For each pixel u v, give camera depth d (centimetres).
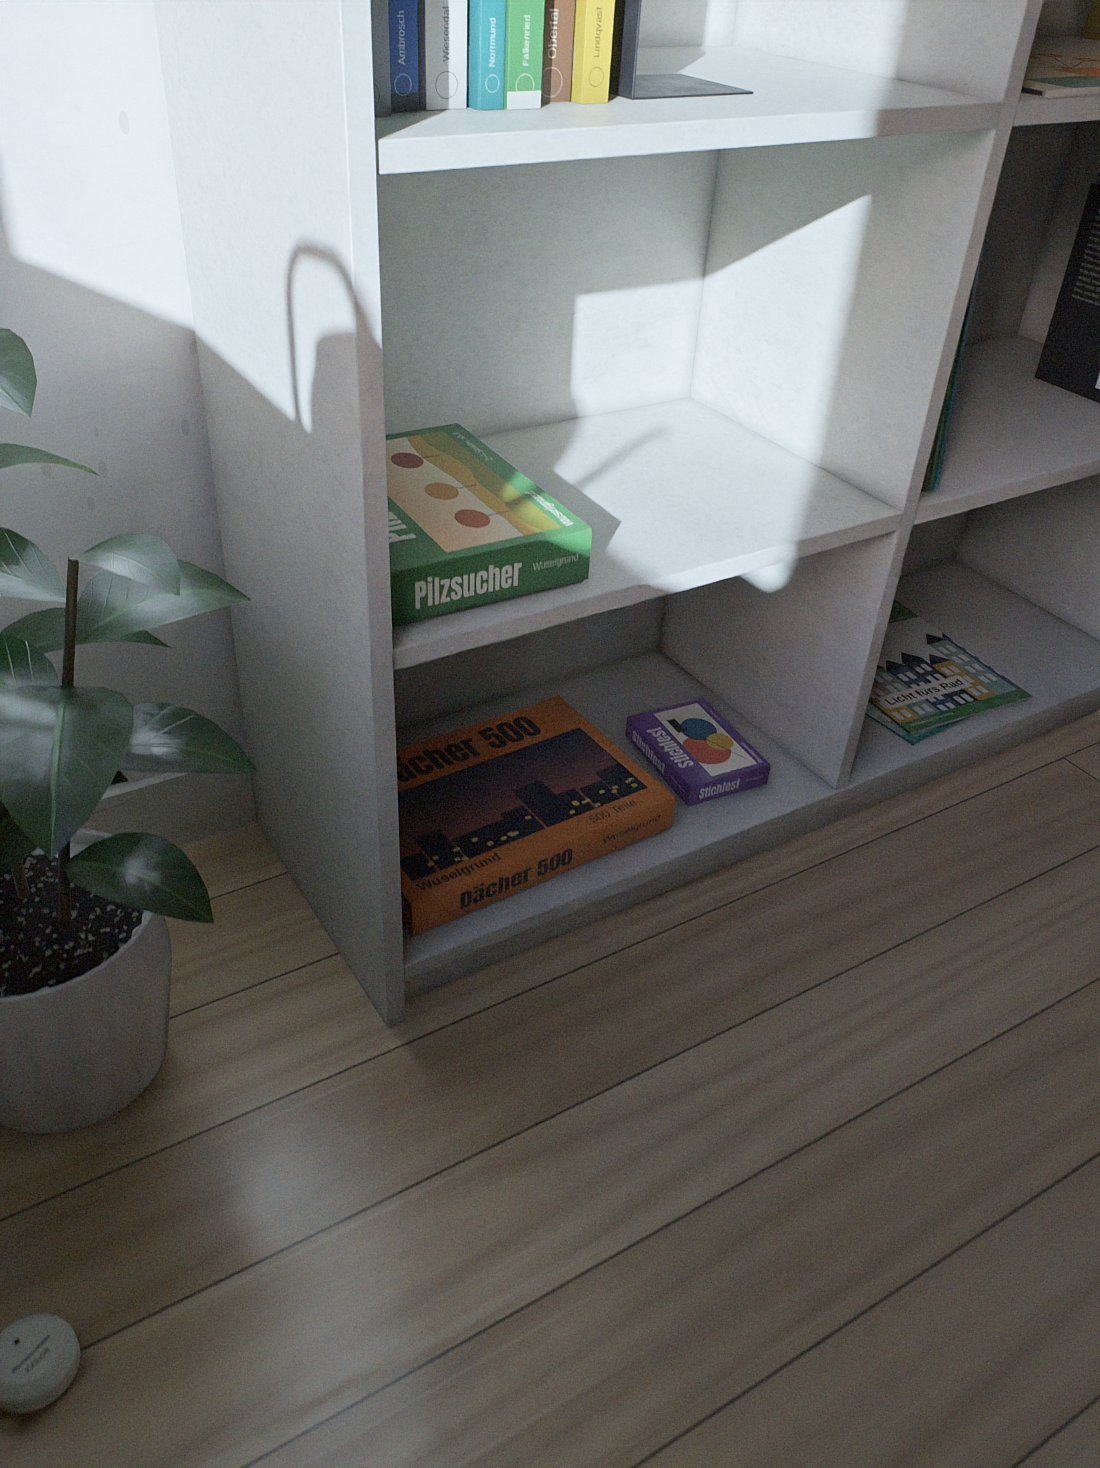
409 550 98.1
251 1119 111.0
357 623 94.5
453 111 83.2
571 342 131.7
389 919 111.6
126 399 111.4
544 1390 92.5
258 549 111.9
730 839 134.9
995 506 182.6
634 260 130.4
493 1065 117.3
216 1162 107.3
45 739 80.2
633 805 130.5
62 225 100.9
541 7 81.8
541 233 122.7
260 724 129.7
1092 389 149.3
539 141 79.3
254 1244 101.1
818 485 125.1
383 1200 105.0
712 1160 109.7
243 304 96.3
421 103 83.1
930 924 135.9
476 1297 98.3
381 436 84.2
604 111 86.0
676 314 137.2
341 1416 90.3
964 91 101.6
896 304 114.1
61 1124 107.6
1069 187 158.1
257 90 81.7
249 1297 97.4
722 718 147.3
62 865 98.7
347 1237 102.0
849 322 119.7
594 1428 90.4
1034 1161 111.1
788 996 126.2
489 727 141.0
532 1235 102.9
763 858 143.7
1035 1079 118.8
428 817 127.3
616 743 147.7
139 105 99.2
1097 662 168.3
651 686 158.3
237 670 133.6
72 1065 101.9
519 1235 102.9
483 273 121.6
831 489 124.5
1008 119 100.2
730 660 152.6
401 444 115.6
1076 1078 119.1
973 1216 106.3
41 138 96.8
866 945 132.7
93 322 106.3
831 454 127.0
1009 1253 103.5
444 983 125.3
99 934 103.7
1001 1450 90.5
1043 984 129.2
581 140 80.8
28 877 108.9
